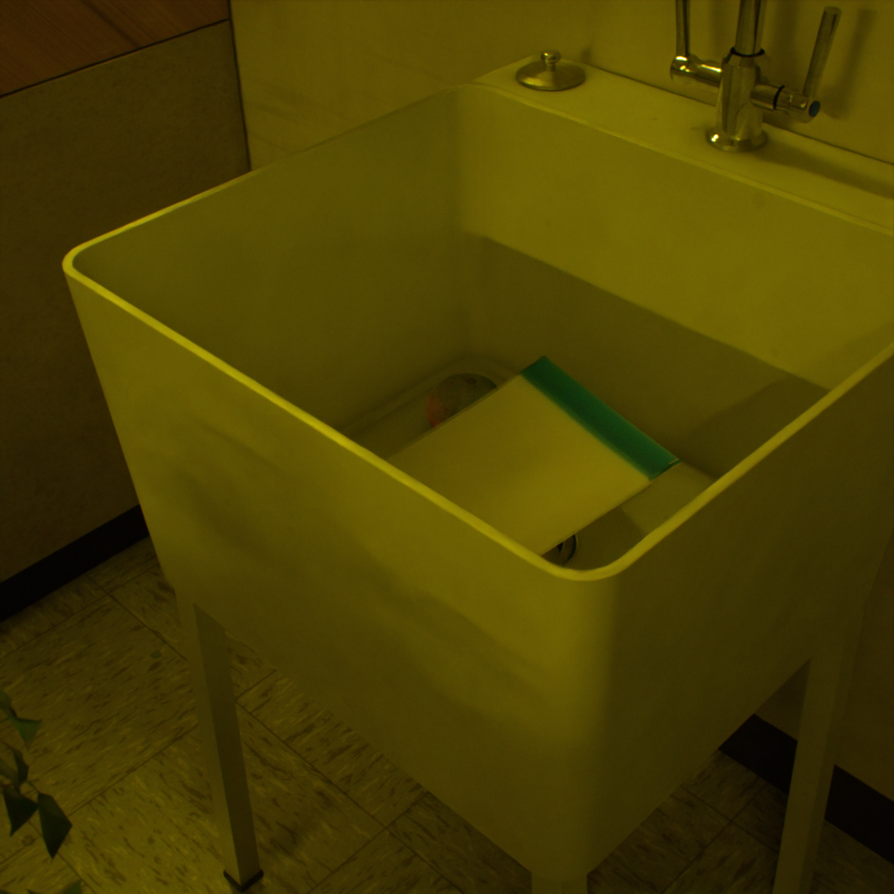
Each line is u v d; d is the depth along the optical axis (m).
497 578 0.793
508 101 1.280
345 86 1.645
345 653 1.019
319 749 1.740
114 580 2.004
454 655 0.887
